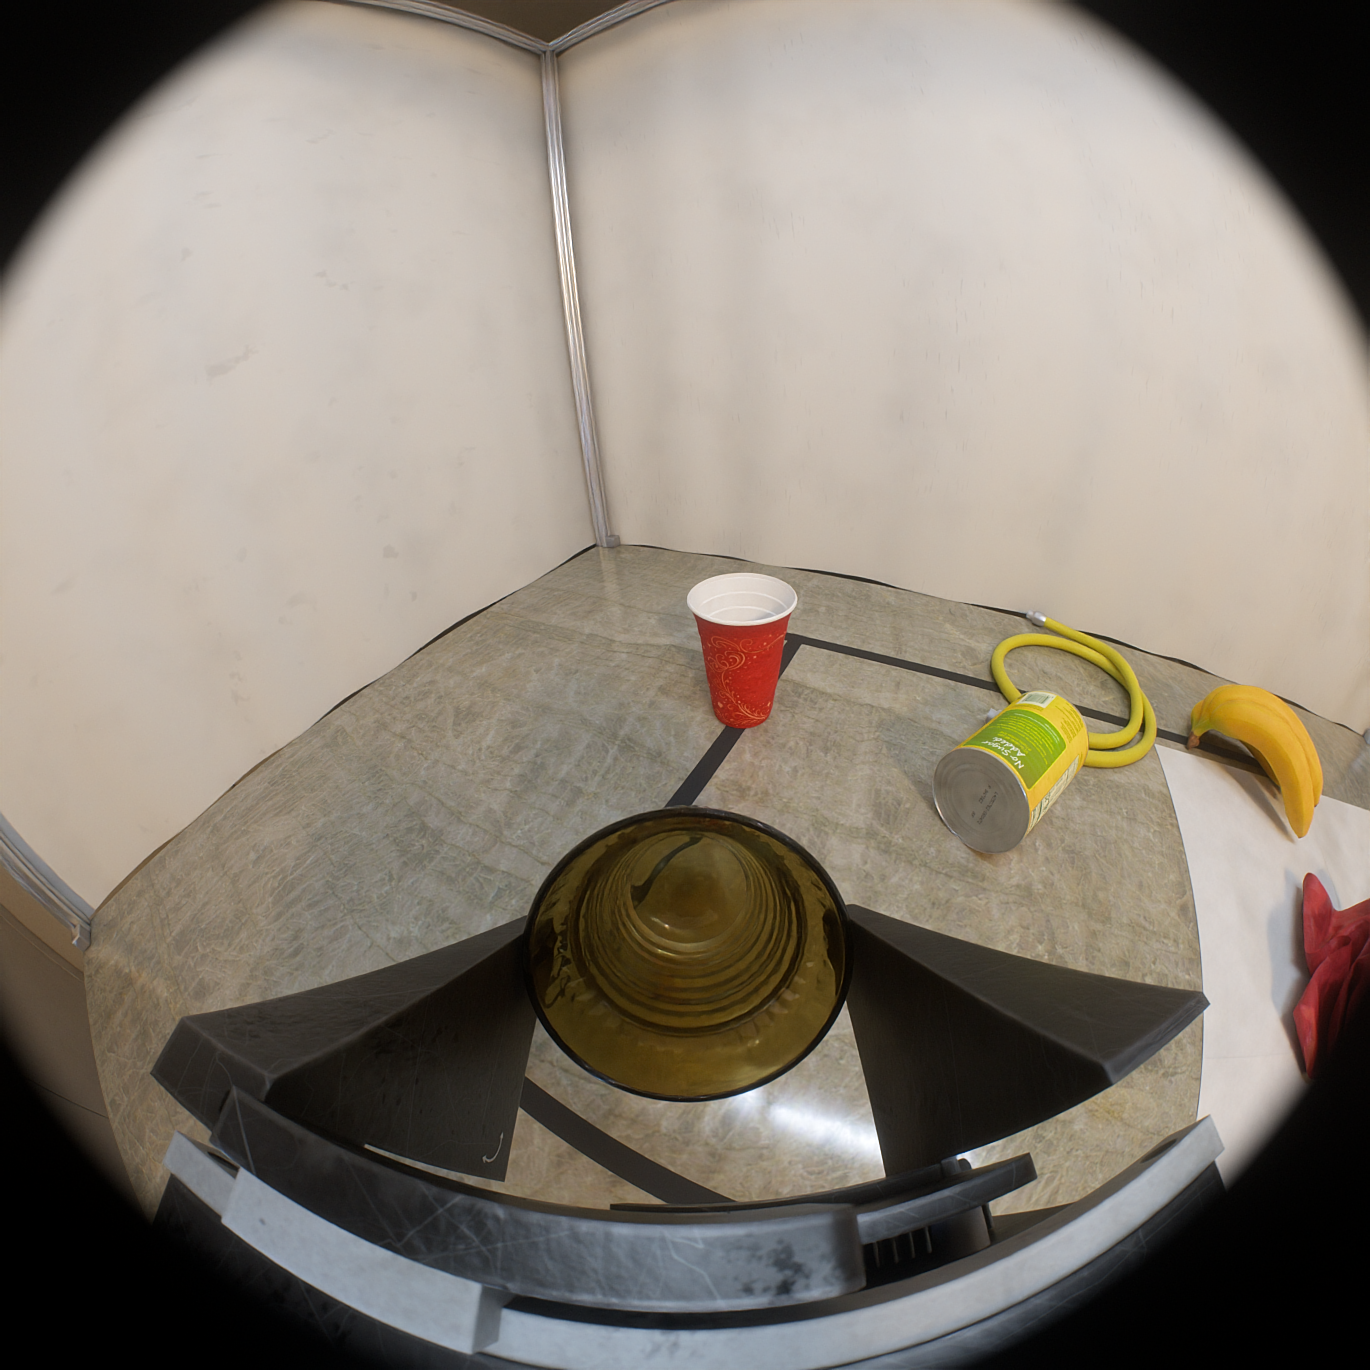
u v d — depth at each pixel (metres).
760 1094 0.142
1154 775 0.234
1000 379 0.344
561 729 0.378
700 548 0.687
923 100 0.177
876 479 0.500
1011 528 0.428
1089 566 0.383
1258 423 0.155
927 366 0.385
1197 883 0.146
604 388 0.612
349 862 0.261
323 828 0.286
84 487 0.139
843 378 0.450
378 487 0.420
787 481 0.554
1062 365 0.297
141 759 0.224
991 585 0.476
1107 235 0.173
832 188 0.309
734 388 0.524
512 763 0.346
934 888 0.220
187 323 0.169
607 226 0.452
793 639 0.464
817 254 0.370
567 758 0.348
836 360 0.441
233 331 0.215
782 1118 0.130
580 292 0.535
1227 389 0.168
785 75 0.217
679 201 0.390
